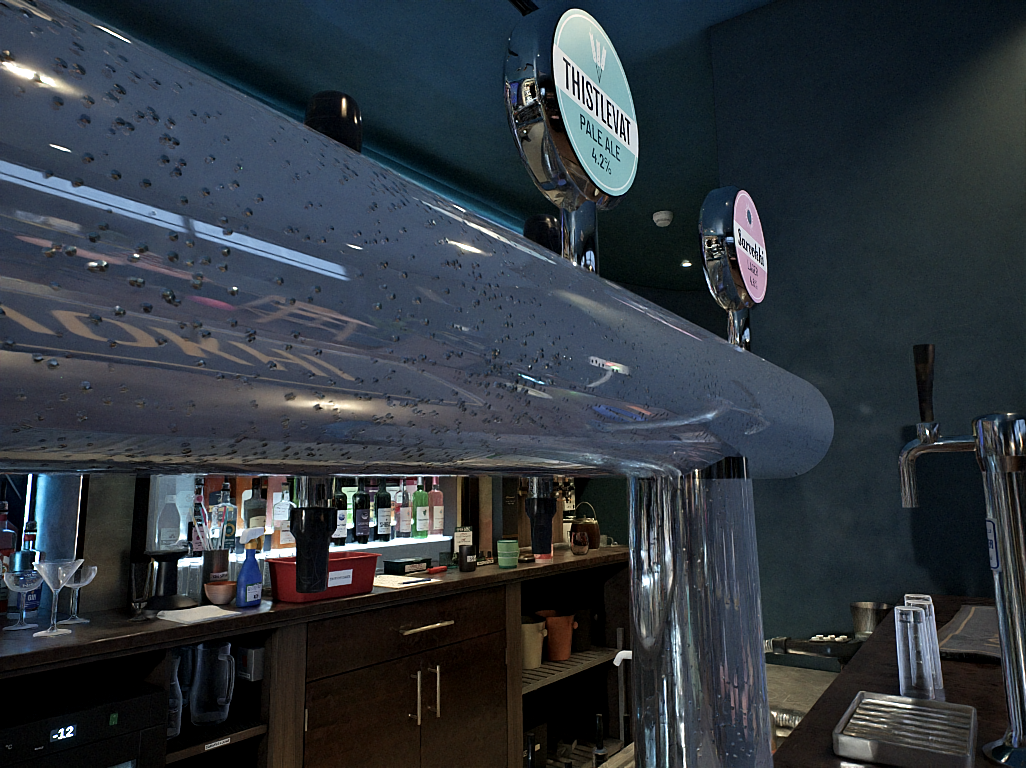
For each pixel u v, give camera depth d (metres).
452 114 2.654
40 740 1.533
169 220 0.100
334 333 0.127
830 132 1.899
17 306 0.088
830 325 1.839
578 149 0.272
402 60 2.293
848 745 0.669
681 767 0.316
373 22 2.103
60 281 0.090
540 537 0.530
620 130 0.308
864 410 1.768
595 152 0.285
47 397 0.096
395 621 2.356
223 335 0.110
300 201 0.121
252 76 2.649
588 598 3.802
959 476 1.638
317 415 0.134
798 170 1.935
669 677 0.325
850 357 1.802
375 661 2.273
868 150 1.839
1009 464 0.677
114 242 0.094
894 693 0.874
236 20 2.155
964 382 1.655
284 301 0.117
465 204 4.031
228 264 0.108
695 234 3.934
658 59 2.304
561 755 3.355
